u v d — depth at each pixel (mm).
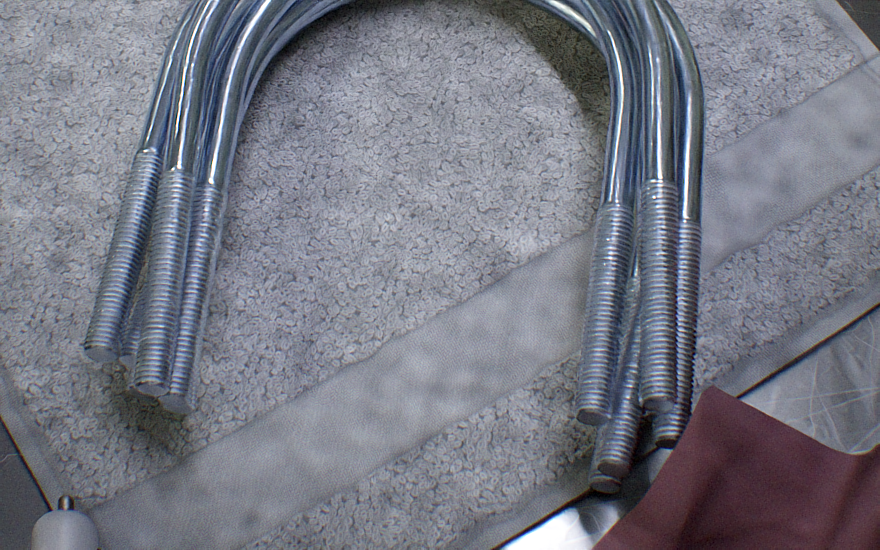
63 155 571
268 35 563
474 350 536
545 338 537
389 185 565
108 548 503
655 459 521
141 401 527
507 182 565
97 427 523
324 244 554
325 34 594
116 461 517
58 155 571
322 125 576
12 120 578
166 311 493
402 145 572
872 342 540
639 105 535
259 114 578
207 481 514
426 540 504
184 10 599
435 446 520
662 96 517
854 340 540
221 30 543
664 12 543
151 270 500
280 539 505
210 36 539
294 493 512
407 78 585
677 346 482
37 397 527
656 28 529
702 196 516
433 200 562
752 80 584
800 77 585
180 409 508
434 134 574
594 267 505
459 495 512
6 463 521
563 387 529
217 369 532
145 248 517
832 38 592
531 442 520
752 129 575
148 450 519
